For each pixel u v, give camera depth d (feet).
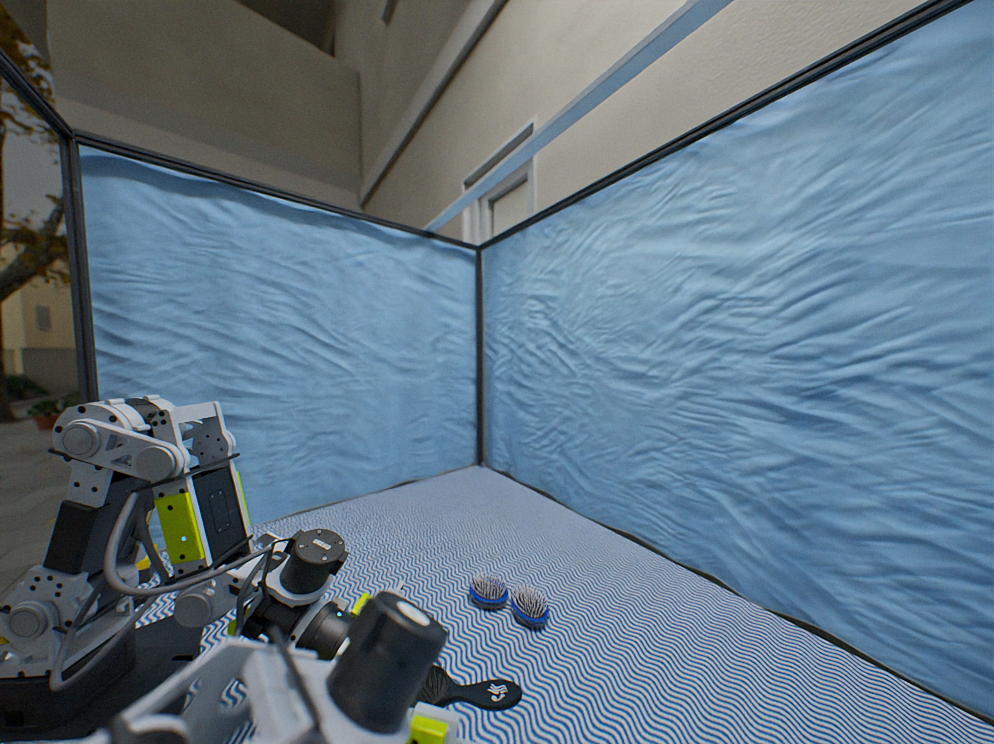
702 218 2.098
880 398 1.534
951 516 1.366
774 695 1.404
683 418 2.243
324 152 8.453
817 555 1.741
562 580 2.128
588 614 1.847
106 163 2.216
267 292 2.830
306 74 8.110
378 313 3.476
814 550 1.748
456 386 4.178
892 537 1.508
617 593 2.011
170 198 2.427
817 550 1.740
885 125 1.493
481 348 4.280
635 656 1.587
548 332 3.370
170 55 6.523
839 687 1.438
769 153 1.827
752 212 1.907
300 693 0.469
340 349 3.235
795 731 1.269
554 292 3.277
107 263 2.244
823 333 1.676
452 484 3.736
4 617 1.152
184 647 1.485
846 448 1.638
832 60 1.533
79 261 2.091
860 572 1.606
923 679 1.439
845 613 1.659
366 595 1.510
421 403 3.838
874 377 1.549
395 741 0.568
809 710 1.344
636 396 2.587
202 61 6.839
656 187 2.382
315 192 8.352
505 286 3.934
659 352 2.410
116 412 1.141
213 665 0.525
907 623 1.474
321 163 8.417
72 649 1.224
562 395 3.212
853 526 1.625
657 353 2.425
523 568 2.249
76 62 5.755
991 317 1.275
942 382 1.377
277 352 2.897
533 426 3.604
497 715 1.327
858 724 1.293
